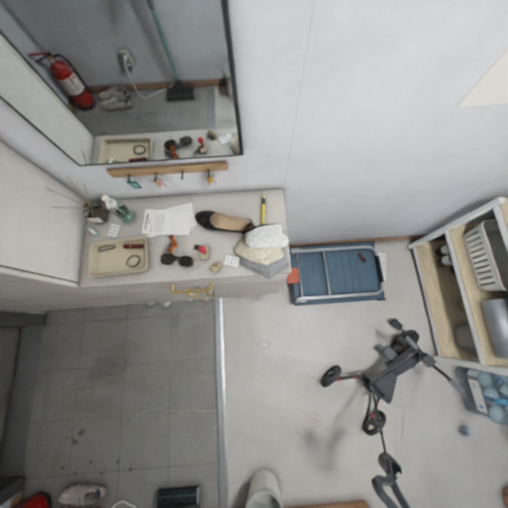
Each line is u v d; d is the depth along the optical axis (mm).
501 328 1389
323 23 500
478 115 770
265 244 947
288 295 1874
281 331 1810
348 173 1028
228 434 1650
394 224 1657
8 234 728
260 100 661
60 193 937
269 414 1678
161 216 1063
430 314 1758
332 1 466
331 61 575
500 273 1463
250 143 815
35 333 1809
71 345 1791
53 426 1664
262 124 741
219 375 1735
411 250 1958
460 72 625
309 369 1747
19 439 1644
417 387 1716
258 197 1087
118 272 1003
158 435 1650
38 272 819
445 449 1625
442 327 1718
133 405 1694
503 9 499
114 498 1565
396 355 1605
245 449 1628
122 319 1835
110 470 1602
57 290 1024
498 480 1582
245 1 456
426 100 701
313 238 1817
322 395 1706
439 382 1723
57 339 1801
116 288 1079
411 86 654
